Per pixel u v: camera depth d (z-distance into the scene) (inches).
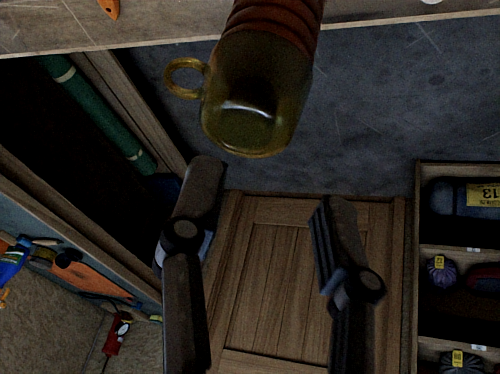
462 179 76.00
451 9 14.55
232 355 83.09
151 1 17.07
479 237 80.01
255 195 103.16
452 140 71.06
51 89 72.75
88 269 63.07
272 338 83.62
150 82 75.44
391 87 64.08
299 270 89.92
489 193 72.02
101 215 91.01
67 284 77.70
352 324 4.37
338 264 5.01
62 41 20.23
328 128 75.48
